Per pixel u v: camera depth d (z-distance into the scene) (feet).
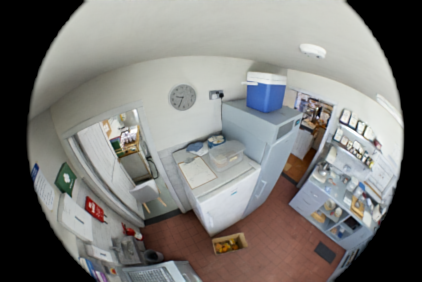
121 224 3.215
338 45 0.399
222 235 4.856
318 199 3.872
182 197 5.334
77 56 0.322
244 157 3.554
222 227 4.526
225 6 0.433
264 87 2.775
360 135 2.297
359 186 2.223
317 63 1.571
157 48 1.393
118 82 2.096
